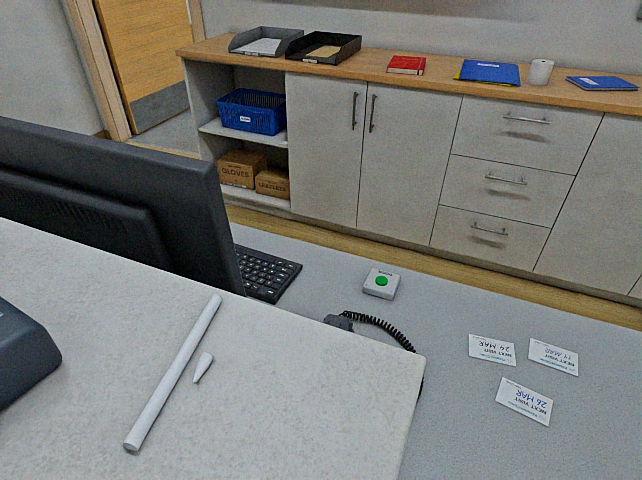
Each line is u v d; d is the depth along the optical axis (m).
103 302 0.376
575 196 1.656
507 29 1.808
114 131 3.165
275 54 1.859
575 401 0.691
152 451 0.269
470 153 1.722
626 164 1.518
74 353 0.331
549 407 0.680
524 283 1.992
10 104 2.540
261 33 2.170
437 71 1.723
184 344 0.327
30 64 2.591
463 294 0.892
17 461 0.264
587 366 0.747
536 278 1.990
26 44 2.540
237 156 2.492
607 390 0.709
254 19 2.229
